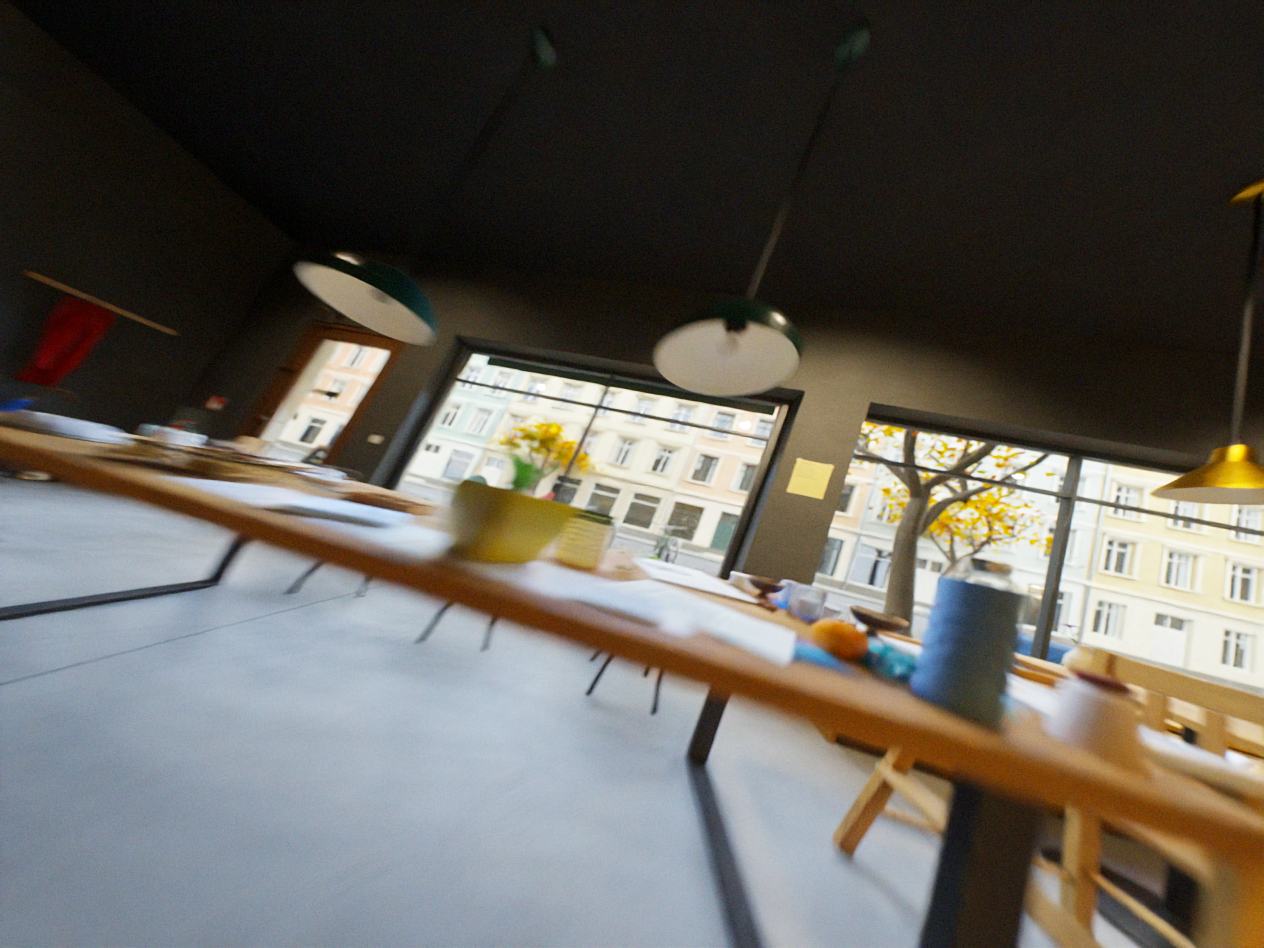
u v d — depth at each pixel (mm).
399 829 586
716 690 322
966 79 1064
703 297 2236
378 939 446
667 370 992
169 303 2337
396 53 1366
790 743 1182
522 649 1389
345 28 1326
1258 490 951
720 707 962
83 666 762
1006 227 1441
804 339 2076
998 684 330
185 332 2464
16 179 1702
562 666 1328
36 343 1932
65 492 1921
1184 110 1018
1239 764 1078
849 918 627
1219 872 405
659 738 1025
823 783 1006
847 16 1000
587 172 1652
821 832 816
